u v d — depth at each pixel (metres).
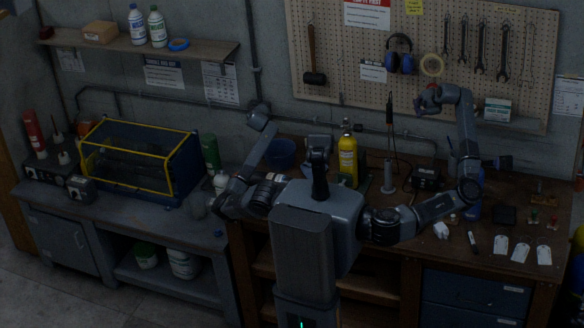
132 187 3.585
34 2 3.742
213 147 3.511
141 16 3.369
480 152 3.171
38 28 3.820
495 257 2.705
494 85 2.916
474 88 2.968
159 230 3.418
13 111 3.743
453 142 3.200
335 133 3.445
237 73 3.469
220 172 3.319
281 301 2.460
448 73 2.975
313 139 2.327
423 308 3.032
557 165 3.037
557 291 3.626
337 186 2.437
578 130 2.892
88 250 3.802
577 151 2.952
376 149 3.385
